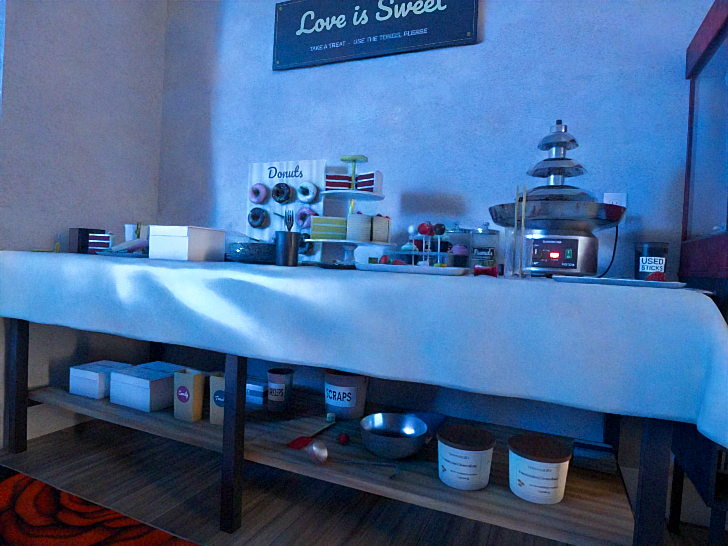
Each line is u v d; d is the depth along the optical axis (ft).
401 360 3.249
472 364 3.023
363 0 6.016
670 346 2.594
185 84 7.376
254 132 6.835
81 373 5.539
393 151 5.959
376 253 6.061
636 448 4.870
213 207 7.152
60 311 4.763
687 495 4.644
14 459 5.307
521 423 5.343
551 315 2.853
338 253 6.285
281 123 6.643
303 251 6.017
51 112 5.925
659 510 2.791
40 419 6.012
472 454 3.647
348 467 4.000
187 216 7.366
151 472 5.206
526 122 5.303
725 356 2.393
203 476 5.184
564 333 2.811
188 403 4.872
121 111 6.886
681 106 4.689
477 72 5.523
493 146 5.454
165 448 5.871
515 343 2.952
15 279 5.037
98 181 6.608
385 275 3.355
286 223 3.796
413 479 3.833
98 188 6.615
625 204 4.890
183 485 4.955
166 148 7.544
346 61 6.222
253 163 6.483
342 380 5.151
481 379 3.003
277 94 6.669
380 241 4.905
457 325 3.073
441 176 5.708
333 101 6.304
